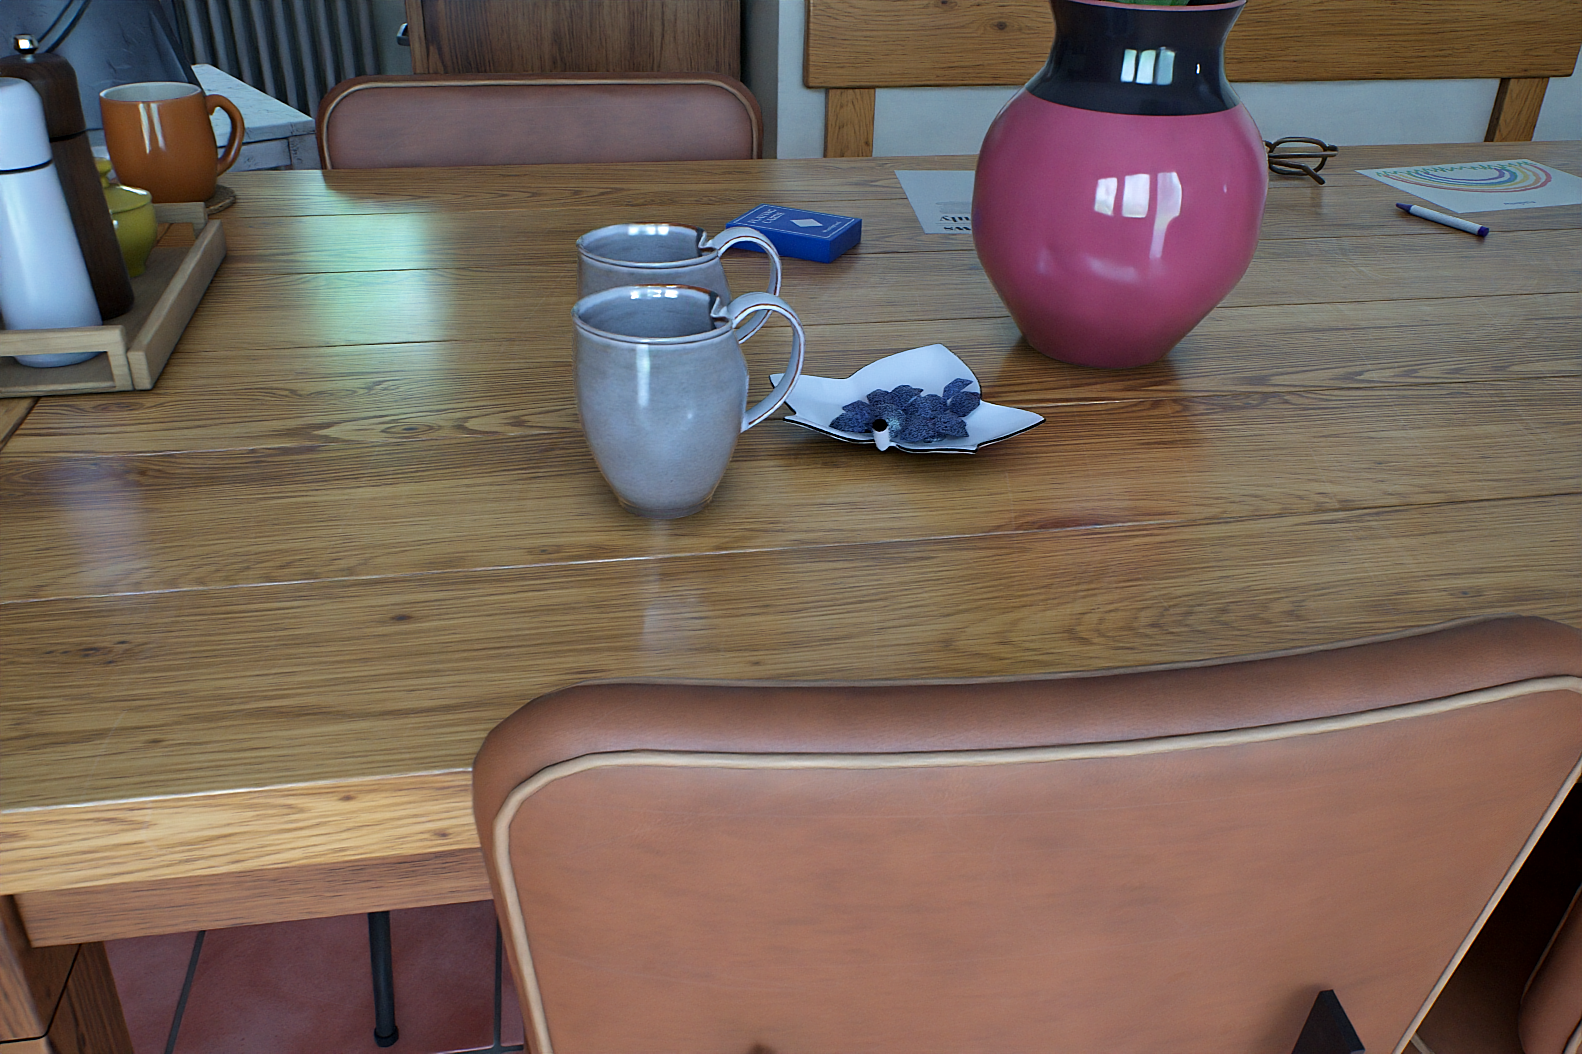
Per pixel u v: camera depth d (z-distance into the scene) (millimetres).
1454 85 1806
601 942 490
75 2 1402
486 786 459
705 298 697
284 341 894
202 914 620
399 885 631
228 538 670
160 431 773
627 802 445
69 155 852
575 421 796
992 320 954
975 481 739
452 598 626
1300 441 792
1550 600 644
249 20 3084
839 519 699
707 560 660
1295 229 1159
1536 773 513
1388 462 770
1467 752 486
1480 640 487
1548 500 733
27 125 774
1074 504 718
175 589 629
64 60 841
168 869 521
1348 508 721
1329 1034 553
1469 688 475
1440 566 669
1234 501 725
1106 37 782
